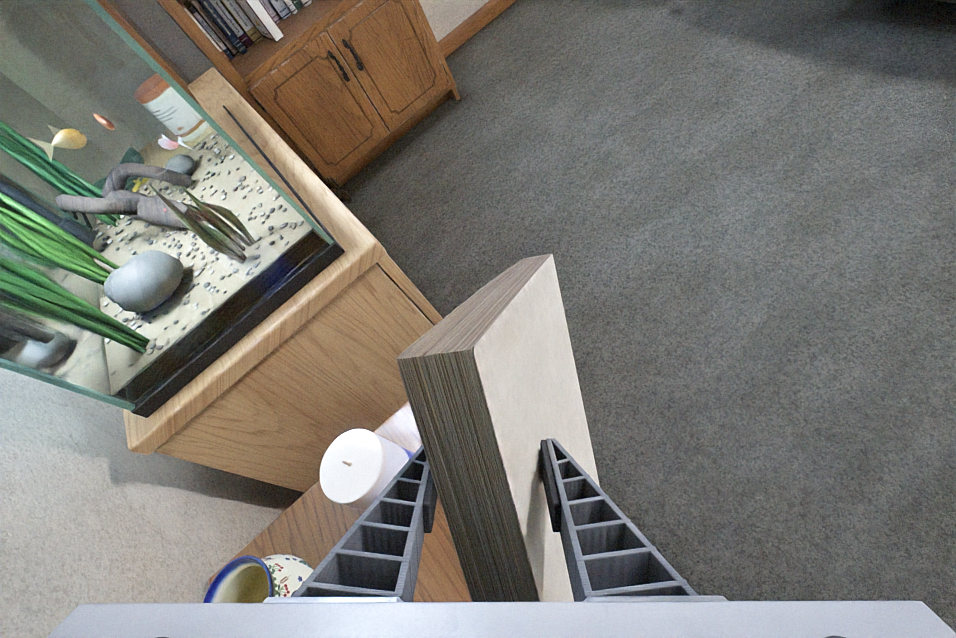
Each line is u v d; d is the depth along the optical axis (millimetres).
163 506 625
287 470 744
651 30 1731
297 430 704
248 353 559
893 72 1255
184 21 1300
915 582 744
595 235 1333
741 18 1586
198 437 603
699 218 1238
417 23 1649
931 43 1259
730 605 65
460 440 117
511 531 122
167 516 618
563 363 193
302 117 1606
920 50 1260
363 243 580
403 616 65
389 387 774
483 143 1744
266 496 839
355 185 1908
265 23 1472
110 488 577
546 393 162
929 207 1038
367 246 575
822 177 1170
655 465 968
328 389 692
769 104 1351
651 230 1273
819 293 1028
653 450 984
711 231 1204
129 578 510
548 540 141
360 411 766
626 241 1284
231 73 1432
